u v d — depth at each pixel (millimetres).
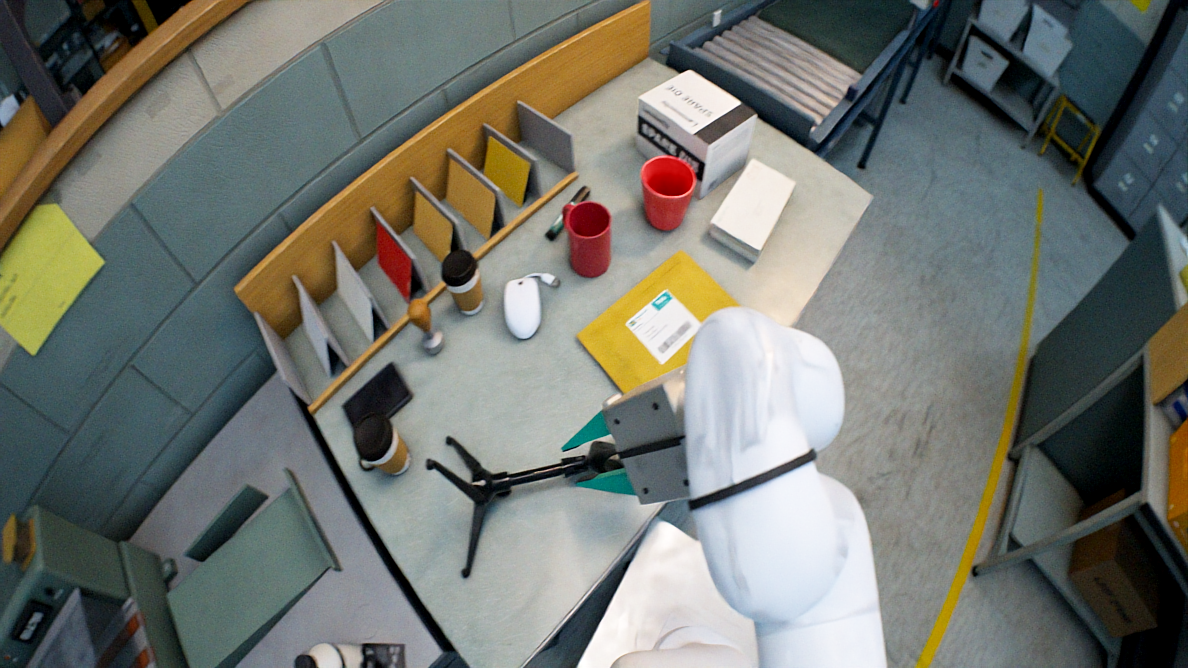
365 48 680
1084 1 1582
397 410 741
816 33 1325
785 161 997
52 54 3519
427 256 901
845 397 1568
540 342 796
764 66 1219
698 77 945
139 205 492
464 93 903
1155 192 1572
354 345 811
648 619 693
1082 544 1003
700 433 260
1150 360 677
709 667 425
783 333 270
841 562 208
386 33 693
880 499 1380
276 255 721
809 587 198
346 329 829
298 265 770
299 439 789
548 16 939
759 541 206
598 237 776
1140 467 840
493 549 638
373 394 749
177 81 456
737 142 896
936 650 1111
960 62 2582
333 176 775
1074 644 971
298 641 615
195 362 707
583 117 1090
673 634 615
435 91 846
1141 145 1549
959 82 2712
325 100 678
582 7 992
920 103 2504
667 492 388
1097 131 1881
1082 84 1936
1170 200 1465
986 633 1097
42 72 329
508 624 588
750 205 882
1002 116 2532
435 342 777
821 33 1327
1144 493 542
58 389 461
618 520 652
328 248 807
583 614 1290
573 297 837
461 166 900
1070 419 1058
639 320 786
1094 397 941
